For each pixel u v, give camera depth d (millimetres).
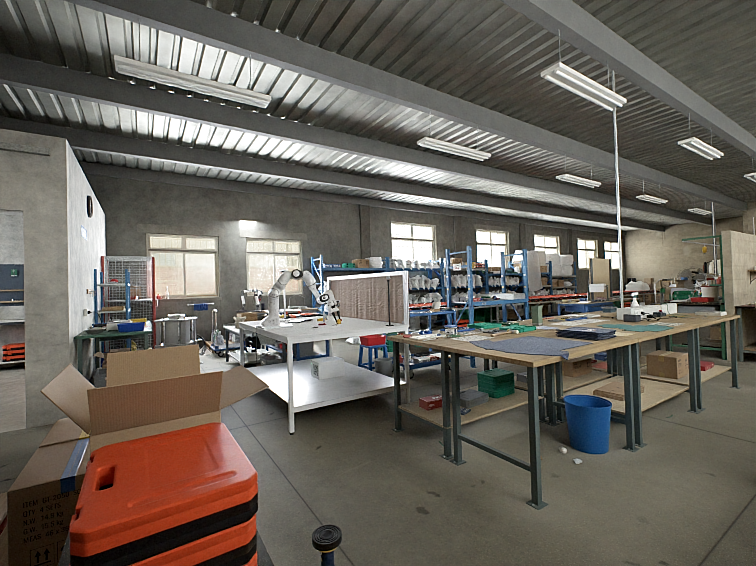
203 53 3892
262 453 2716
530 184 8726
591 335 2602
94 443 1055
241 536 785
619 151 7220
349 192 9731
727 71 4558
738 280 5362
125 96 4357
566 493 2090
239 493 787
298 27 3540
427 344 2664
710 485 2128
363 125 5726
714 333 6085
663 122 5990
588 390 3324
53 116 5151
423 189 9316
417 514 1938
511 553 1639
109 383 1462
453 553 1649
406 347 3724
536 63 4258
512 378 3295
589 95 3601
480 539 1735
